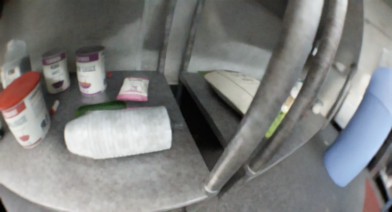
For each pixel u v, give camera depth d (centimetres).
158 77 71.5
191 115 93.9
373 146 30.8
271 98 14.0
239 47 96.0
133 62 73.3
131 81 54.2
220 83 64.2
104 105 36.9
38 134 19.1
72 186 17.6
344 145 59.4
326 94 97.1
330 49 15.4
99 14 49.1
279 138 26.9
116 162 28.2
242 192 53.4
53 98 35.2
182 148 38.2
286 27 11.0
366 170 62.1
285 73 12.3
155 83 65.4
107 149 23.7
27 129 14.7
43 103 22.5
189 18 71.0
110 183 23.2
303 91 21.6
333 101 89.6
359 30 19.9
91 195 18.7
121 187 23.5
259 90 15.4
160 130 29.3
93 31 52.6
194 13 64.5
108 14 51.6
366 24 75.5
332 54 15.5
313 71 19.2
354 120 55.6
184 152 37.2
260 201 49.6
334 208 37.0
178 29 72.7
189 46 73.7
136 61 73.7
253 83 65.3
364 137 40.6
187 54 76.2
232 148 19.7
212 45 87.2
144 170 29.2
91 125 22.4
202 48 85.8
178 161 34.2
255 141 17.3
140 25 62.7
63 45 46.5
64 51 34.9
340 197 43.2
